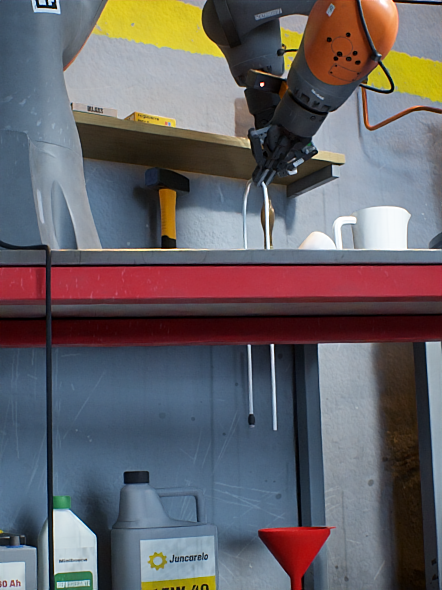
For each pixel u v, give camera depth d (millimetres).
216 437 2164
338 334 1412
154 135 1989
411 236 2537
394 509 2369
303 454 2220
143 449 2074
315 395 2237
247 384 2224
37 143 1164
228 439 2177
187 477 2113
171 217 2080
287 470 2239
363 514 2322
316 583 2158
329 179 2222
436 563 1819
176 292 1045
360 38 1394
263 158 1591
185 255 1051
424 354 1886
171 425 2115
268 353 2265
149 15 2257
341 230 2428
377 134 2538
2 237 1082
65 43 1236
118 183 2147
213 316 1397
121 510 1748
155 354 2124
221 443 2167
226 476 2160
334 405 2332
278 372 2270
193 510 2107
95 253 1039
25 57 1160
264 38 1772
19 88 1160
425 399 1876
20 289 1024
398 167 2555
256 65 1778
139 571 1694
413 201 2561
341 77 1446
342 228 2430
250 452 2199
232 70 1810
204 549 1766
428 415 1865
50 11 1180
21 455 1943
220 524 2133
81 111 1990
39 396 1981
